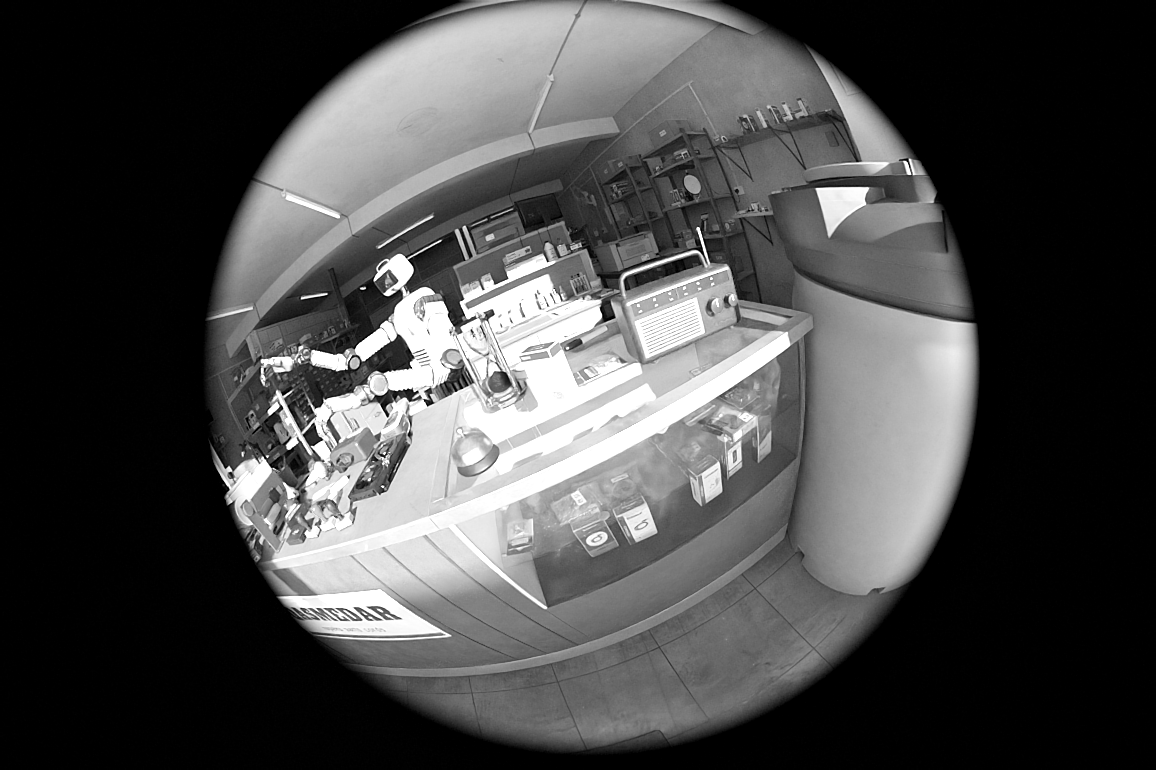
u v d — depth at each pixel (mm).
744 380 844
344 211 2156
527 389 667
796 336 512
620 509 654
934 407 226
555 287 2453
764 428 719
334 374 2679
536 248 2456
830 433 538
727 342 854
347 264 3913
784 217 502
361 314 7334
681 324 567
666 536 670
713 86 1478
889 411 333
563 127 2872
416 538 408
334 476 615
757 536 763
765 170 1701
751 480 712
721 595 791
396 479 505
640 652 676
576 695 534
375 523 379
